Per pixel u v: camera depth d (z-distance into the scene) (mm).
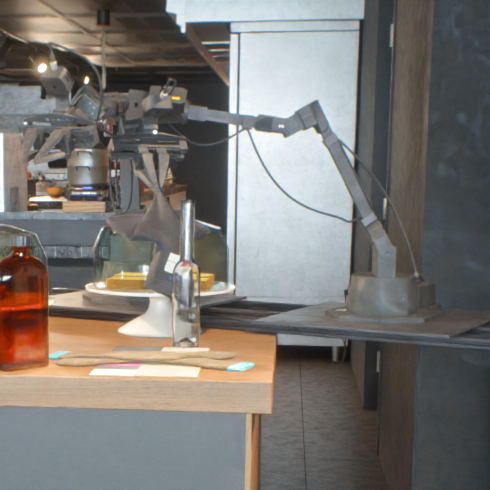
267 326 2355
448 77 3608
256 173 7437
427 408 3775
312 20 7248
